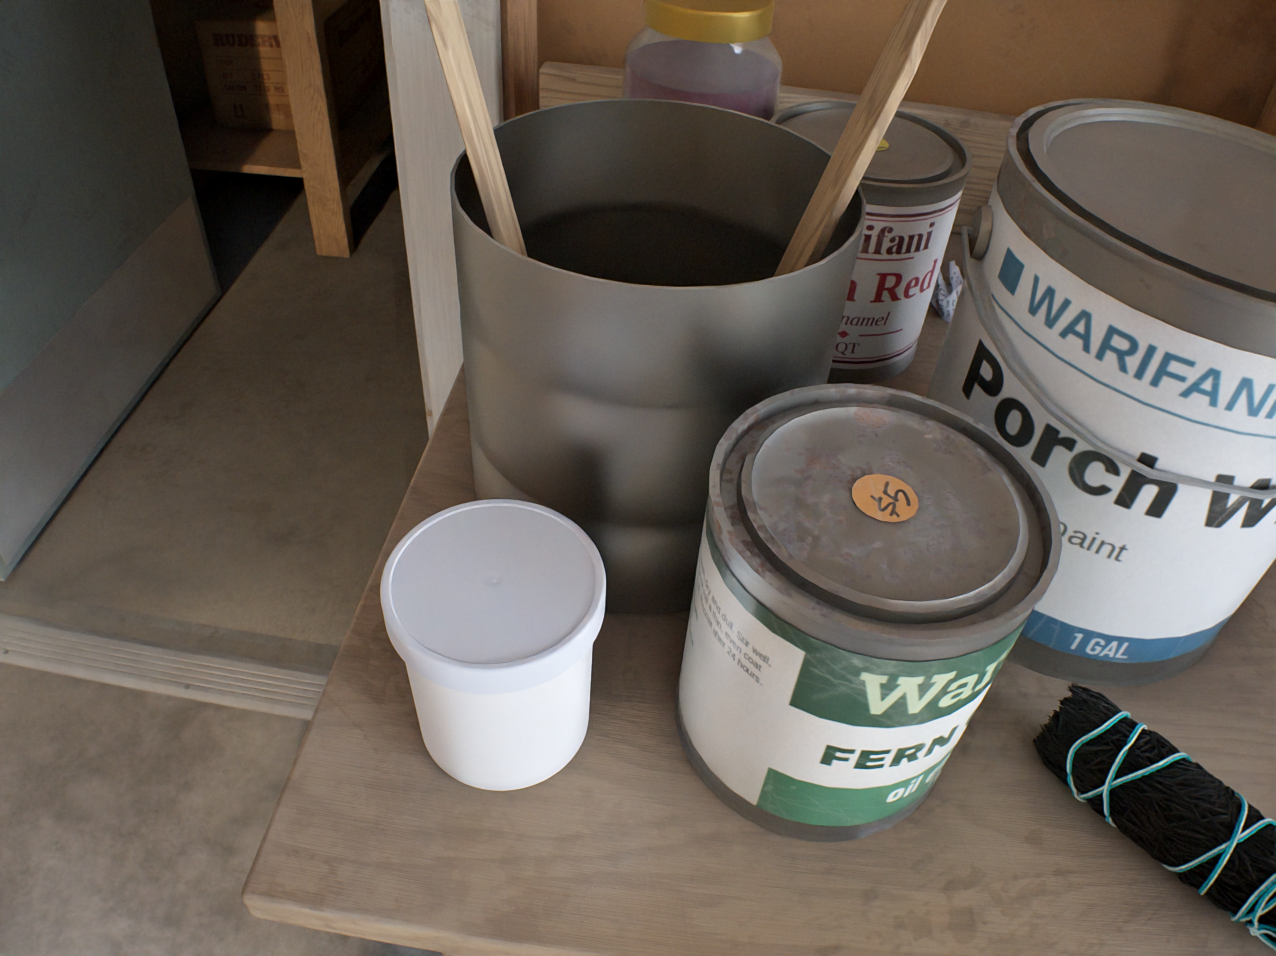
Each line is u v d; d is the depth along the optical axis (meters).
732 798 0.332
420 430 1.762
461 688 0.281
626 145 0.412
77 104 1.458
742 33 0.489
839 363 0.517
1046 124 0.343
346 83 2.228
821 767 0.293
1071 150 0.336
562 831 0.324
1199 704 0.375
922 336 0.568
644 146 0.413
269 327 1.982
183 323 1.897
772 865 0.319
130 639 1.369
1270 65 0.653
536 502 0.370
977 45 0.680
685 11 0.481
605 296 0.290
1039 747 0.343
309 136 2.000
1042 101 0.701
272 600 1.445
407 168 0.692
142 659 1.343
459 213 0.316
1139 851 0.326
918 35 0.287
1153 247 0.274
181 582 1.459
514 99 0.670
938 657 0.251
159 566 1.480
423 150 0.680
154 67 1.662
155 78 1.672
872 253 0.469
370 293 2.098
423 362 0.838
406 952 1.068
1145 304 0.278
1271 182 0.333
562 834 0.324
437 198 0.706
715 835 0.326
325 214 2.130
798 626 0.256
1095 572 0.342
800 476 0.291
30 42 1.320
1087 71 0.680
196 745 1.250
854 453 0.299
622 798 0.335
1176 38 0.653
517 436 0.351
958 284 0.598
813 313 0.317
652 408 0.319
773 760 0.301
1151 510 0.315
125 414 1.724
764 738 0.297
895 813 0.325
